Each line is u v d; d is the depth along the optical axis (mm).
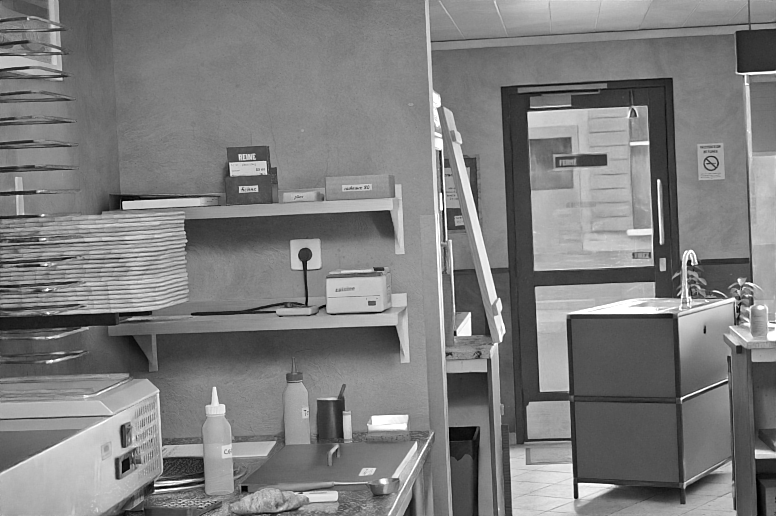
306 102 4189
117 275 3105
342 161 4186
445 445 4189
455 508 5902
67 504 2456
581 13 8093
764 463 6263
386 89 4164
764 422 6256
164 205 4031
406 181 4170
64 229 3115
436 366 4182
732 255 9119
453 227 9278
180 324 4014
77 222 3112
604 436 7522
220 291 4238
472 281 9290
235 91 4209
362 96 4172
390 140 4169
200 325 4008
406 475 3511
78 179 3889
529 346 9303
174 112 4230
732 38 9063
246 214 3982
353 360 4207
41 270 3123
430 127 4156
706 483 7835
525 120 9245
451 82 9253
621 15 8274
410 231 4174
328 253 4201
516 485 8031
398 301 4183
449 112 6228
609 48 9143
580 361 7560
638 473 7448
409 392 4194
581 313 7548
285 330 4224
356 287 3969
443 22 8217
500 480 6127
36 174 3579
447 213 9278
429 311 4177
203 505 3196
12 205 3414
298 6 4180
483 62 9227
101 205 4074
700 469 7569
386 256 4184
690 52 9093
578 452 7593
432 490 4198
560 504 7494
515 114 9250
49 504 2372
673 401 7336
